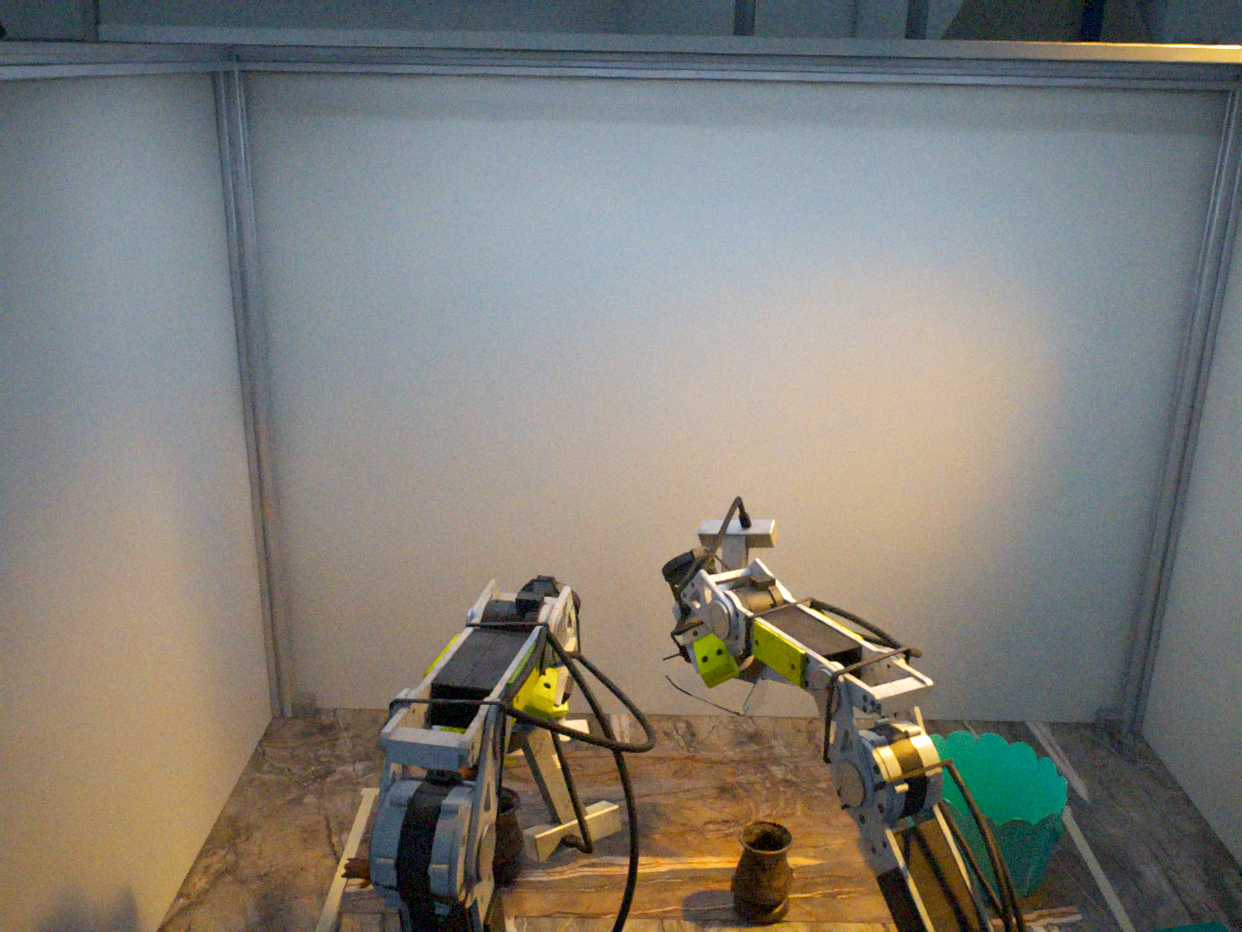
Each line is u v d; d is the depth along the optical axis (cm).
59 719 109.5
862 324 159.3
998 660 176.2
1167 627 169.0
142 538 127.7
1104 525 168.9
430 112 150.5
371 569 171.9
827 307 158.6
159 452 132.0
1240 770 148.3
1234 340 151.9
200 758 146.8
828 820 155.3
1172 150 151.5
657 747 171.2
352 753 168.3
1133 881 144.9
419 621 174.6
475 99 150.0
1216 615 155.1
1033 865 139.6
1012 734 176.2
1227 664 152.0
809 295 158.1
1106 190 153.2
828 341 160.2
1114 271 156.7
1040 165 152.2
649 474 166.7
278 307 159.1
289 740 171.1
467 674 92.6
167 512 134.6
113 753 121.4
